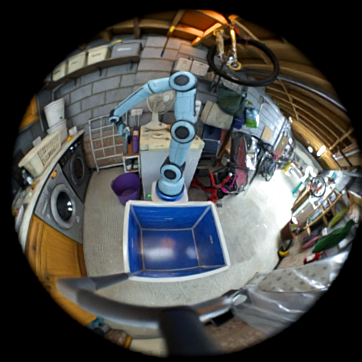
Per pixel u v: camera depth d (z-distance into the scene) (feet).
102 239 2.665
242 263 3.116
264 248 3.645
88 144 3.414
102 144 3.959
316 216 2.121
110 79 1.566
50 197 0.830
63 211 1.555
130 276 0.864
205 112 4.045
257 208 5.565
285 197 7.508
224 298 0.195
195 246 2.980
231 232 4.226
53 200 0.920
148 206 2.045
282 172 12.630
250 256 3.360
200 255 2.604
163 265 2.341
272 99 4.066
